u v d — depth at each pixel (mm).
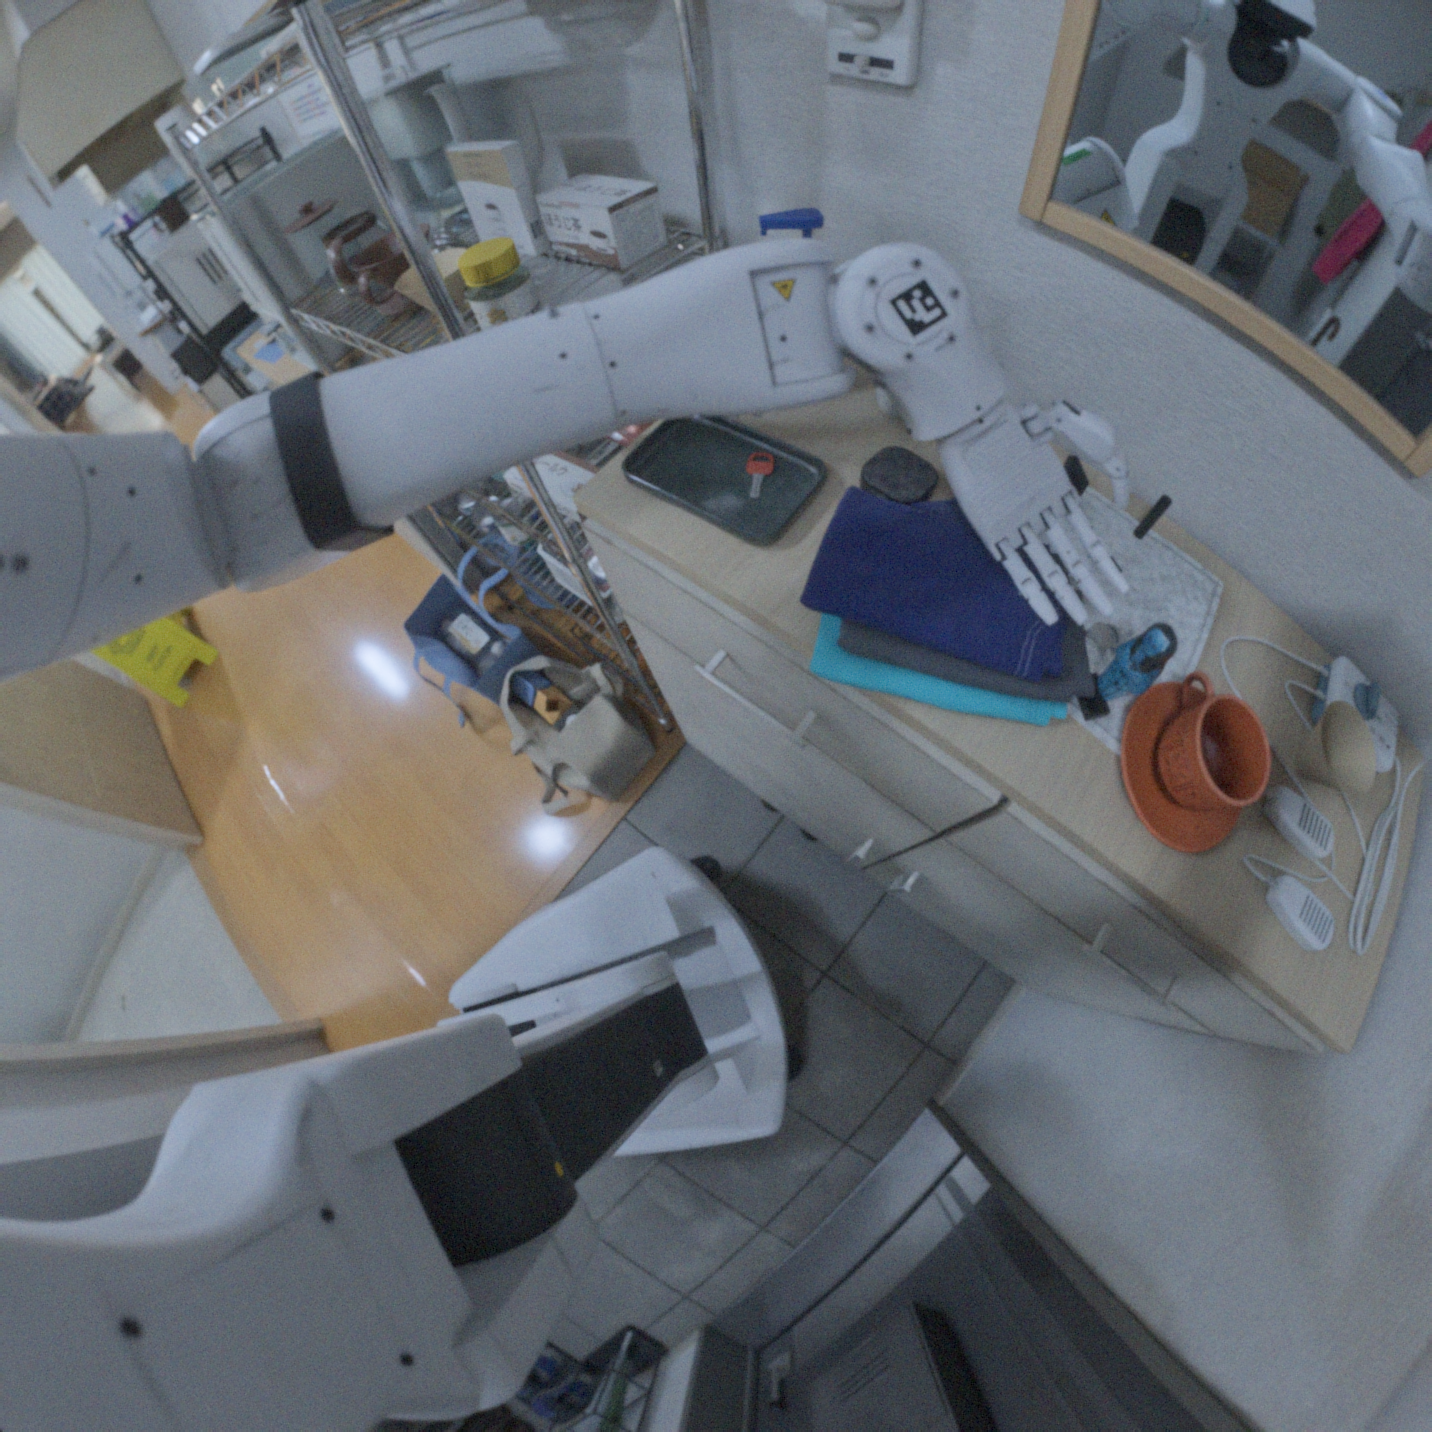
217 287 866
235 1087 170
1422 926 285
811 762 695
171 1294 55
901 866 846
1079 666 405
